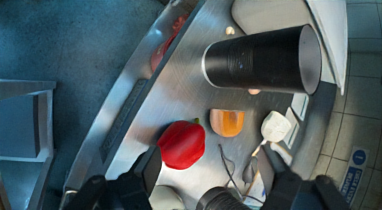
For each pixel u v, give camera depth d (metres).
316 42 0.224
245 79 0.274
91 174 0.376
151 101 0.306
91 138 0.822
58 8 0.807
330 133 0.595
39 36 0.778
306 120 0.672
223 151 0.414
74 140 0.962
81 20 0.895
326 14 0.252
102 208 0.091
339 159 0.517
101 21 0.958
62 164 0.930
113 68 1.041
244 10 0.333
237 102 0.417
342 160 0.505
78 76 0.938
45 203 0.700
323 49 0.277
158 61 0.818
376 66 0.491
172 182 0.350
